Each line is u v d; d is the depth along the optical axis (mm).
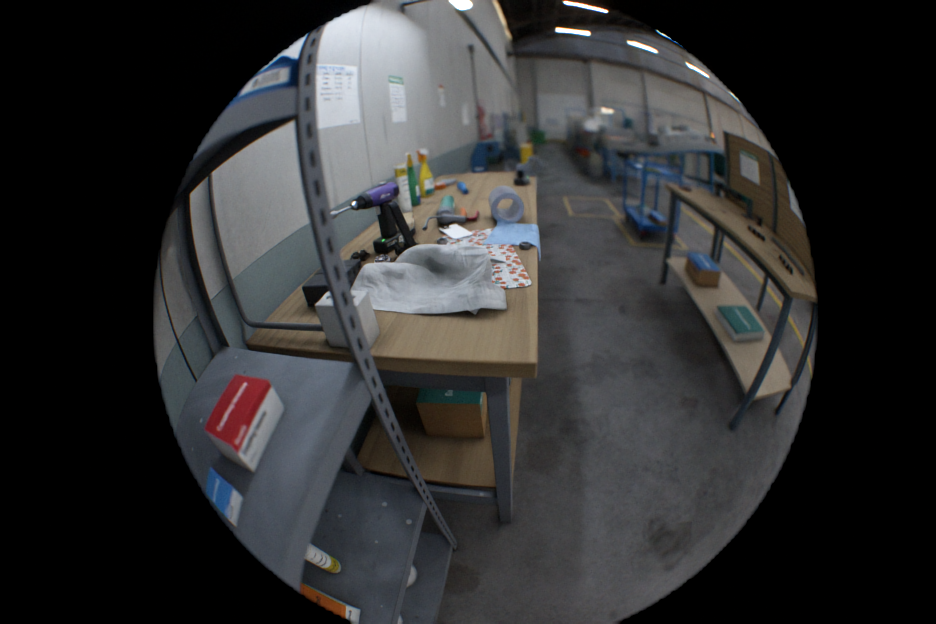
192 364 458
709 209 1548
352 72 960
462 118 2970
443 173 2444
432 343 607
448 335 624
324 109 871
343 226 1147
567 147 14190
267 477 304
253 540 201
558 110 16236
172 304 383
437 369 582
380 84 1231
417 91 1712
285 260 832
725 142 1694
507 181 1875
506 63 8744
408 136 1684
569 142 11613
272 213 745
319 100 822
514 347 580
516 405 1300
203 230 477
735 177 1747
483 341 601
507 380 660
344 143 1062
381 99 1281
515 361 550
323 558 452
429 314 691
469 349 585
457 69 2615
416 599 715
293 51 505
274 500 276
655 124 15410
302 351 618
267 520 245
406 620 608
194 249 421
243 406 332
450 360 566
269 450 342
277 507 268
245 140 298
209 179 436
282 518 256
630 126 15374
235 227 601
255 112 183
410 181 1449
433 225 1214
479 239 1032
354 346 436
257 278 714
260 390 360
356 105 1076
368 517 648
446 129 2439
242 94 146
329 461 355
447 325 652
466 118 3143
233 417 313
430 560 873
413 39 1450
